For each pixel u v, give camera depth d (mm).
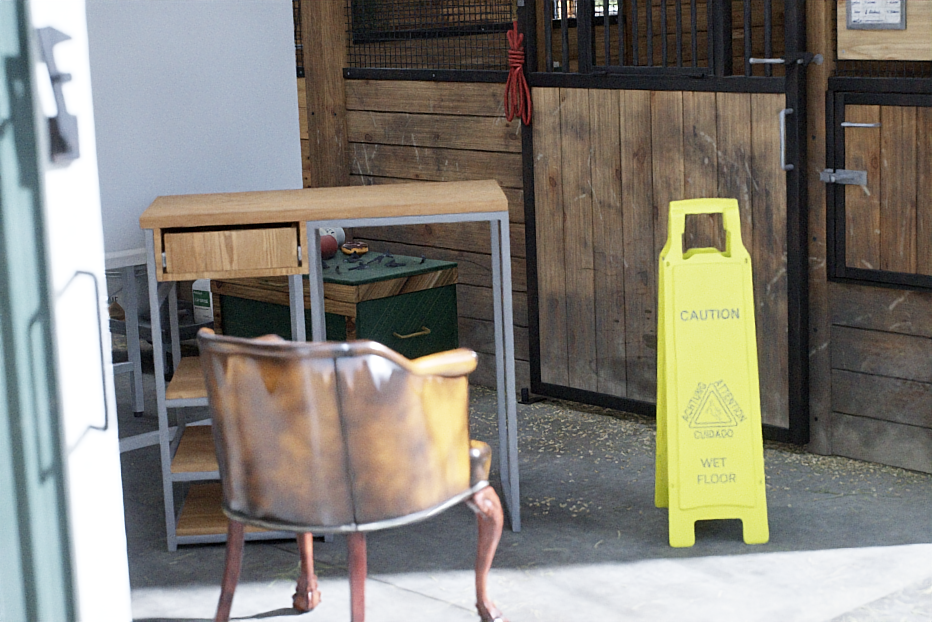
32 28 3022
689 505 5386
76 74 3077
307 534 4920
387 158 7747
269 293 7170
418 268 7013
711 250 5492
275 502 4351
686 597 4970
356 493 4301
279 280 7111
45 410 3127
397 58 8186
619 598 4984
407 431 4323
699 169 6422
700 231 6461
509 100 7170
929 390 5976
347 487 4294
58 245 3088
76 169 3095
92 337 3150
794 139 6101
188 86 5989
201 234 5385
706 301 5388
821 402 6272
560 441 6612
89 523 3184
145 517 5910
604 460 6353
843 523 5550
